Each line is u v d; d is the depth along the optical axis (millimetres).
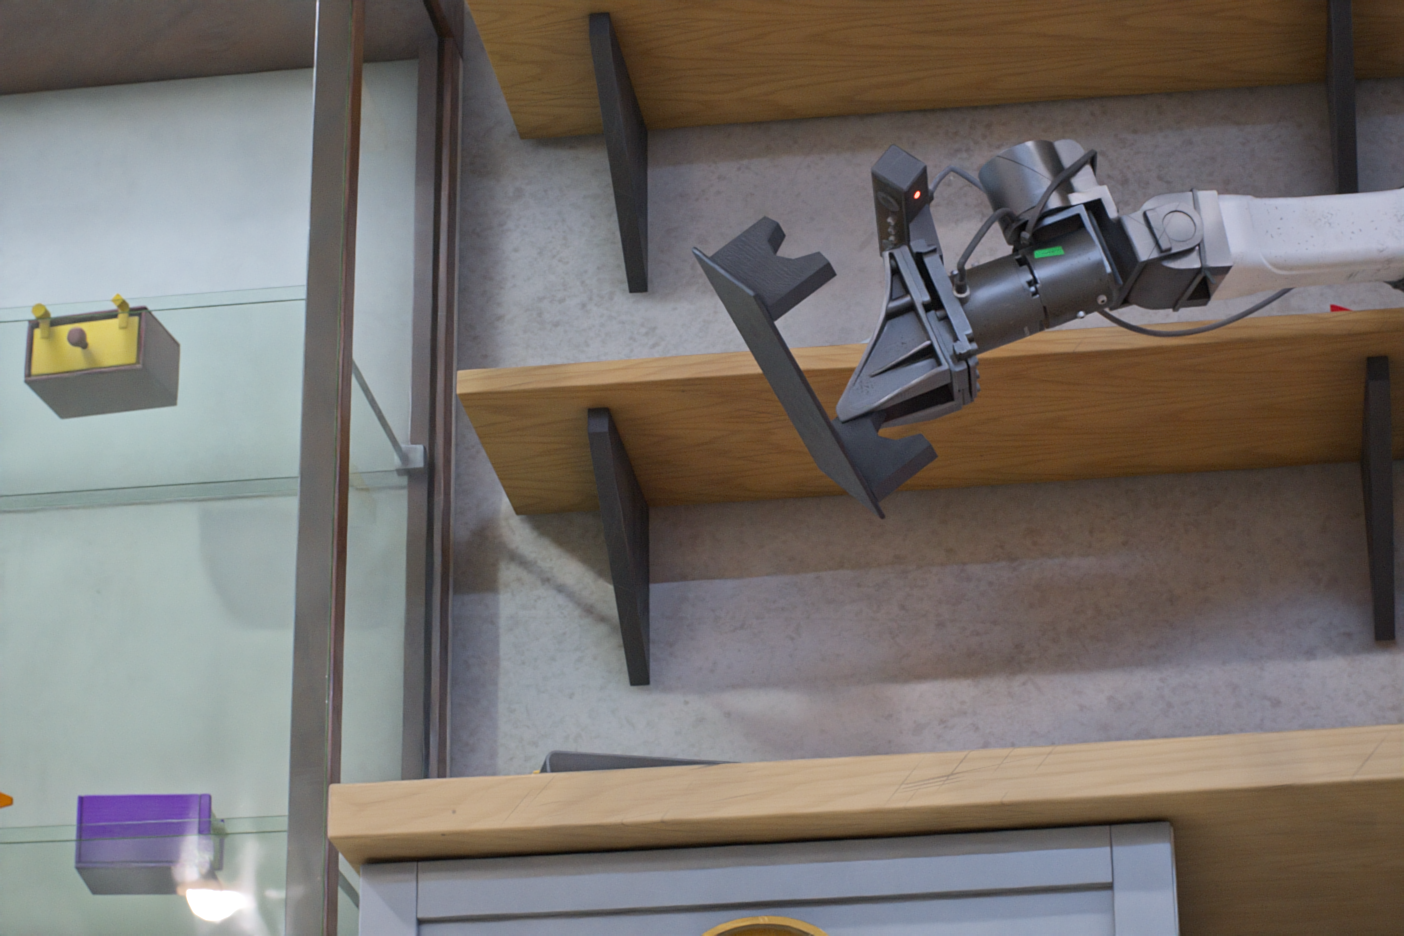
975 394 2496
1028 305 2478
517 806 2228
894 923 2217
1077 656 2863
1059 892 2211
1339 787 2170
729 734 2877
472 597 2952
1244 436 2833
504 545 2966
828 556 2924
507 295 3054
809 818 2208
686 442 2832
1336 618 2846
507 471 2879
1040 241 2527
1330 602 2851
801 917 2227
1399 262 2545
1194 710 2832
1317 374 2729
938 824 2222
